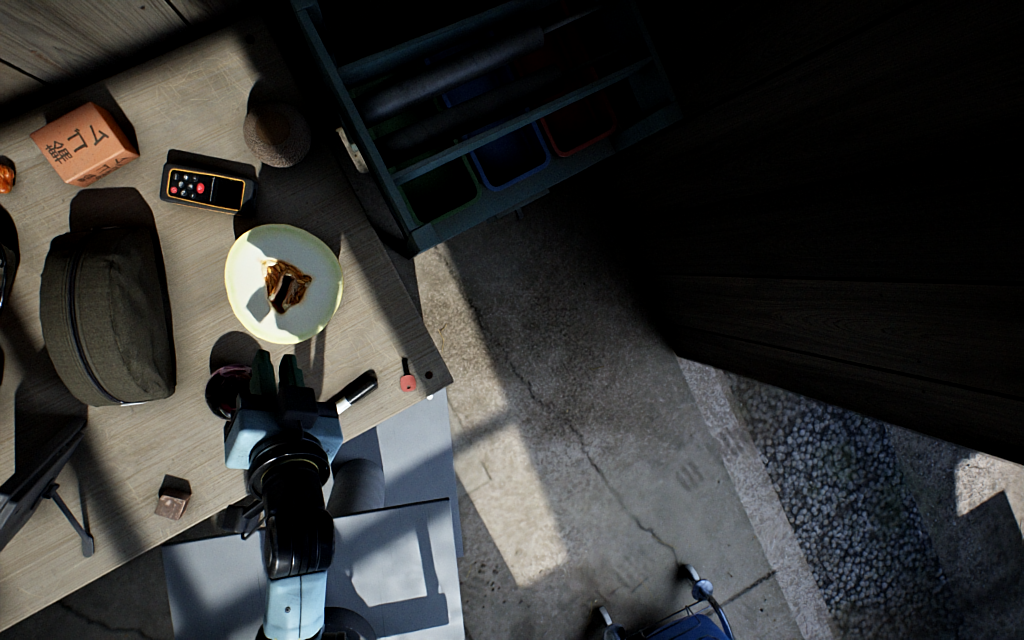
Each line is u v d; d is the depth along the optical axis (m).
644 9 1.099
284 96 0.801
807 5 0.764
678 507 1.858
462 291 1.671
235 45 0.784
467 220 1.090
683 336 1.698
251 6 0.786
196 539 0.874
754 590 1.936
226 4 0.753
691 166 1.215
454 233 1.088
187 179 0.761
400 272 1.635
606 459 1.798
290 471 0.482
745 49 0.903
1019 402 0.769
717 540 1.894
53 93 0.758
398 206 0.744
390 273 0.847
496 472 1.736
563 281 1.724
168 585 0.868
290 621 0.441
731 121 1.023
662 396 1.814
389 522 0.922
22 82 0.706
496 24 0.859
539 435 1.751
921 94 0.686
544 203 1.694
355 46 1.085
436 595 0.947
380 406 0.861
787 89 0.869
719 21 0.926
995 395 0.797
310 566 0.445
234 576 0.885
